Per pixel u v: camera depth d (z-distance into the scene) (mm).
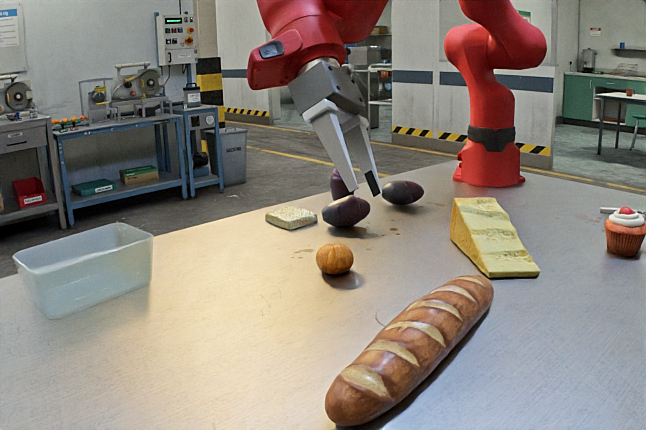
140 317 669
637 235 794
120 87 4165
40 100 3974
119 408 485
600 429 433
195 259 861
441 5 5940
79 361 564
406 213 1073
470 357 565
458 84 5981
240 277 789
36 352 578
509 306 675
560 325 619
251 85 663
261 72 640
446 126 6255
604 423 441
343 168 596
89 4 4057
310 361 569
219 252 889
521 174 1380
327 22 651
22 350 580
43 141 3546
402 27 6399
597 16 8246
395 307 686
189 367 559
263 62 621
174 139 4903
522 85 5370
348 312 676
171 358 576
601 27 8246
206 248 909
